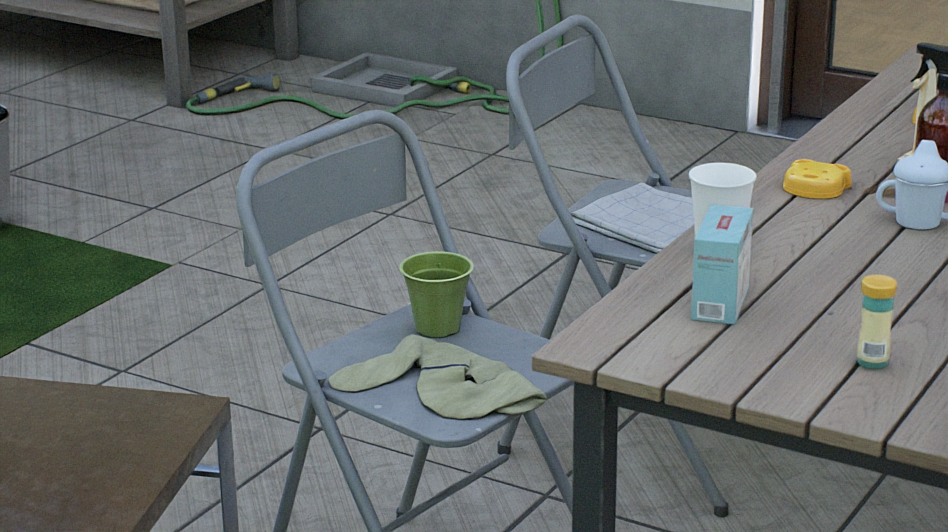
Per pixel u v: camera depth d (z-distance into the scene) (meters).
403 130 3.007
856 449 2.073
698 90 5.249
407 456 3.535
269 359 3.926
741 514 3.330
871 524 3.297
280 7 5.822
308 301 4.194
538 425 3.054
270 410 3.716
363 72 5.749
